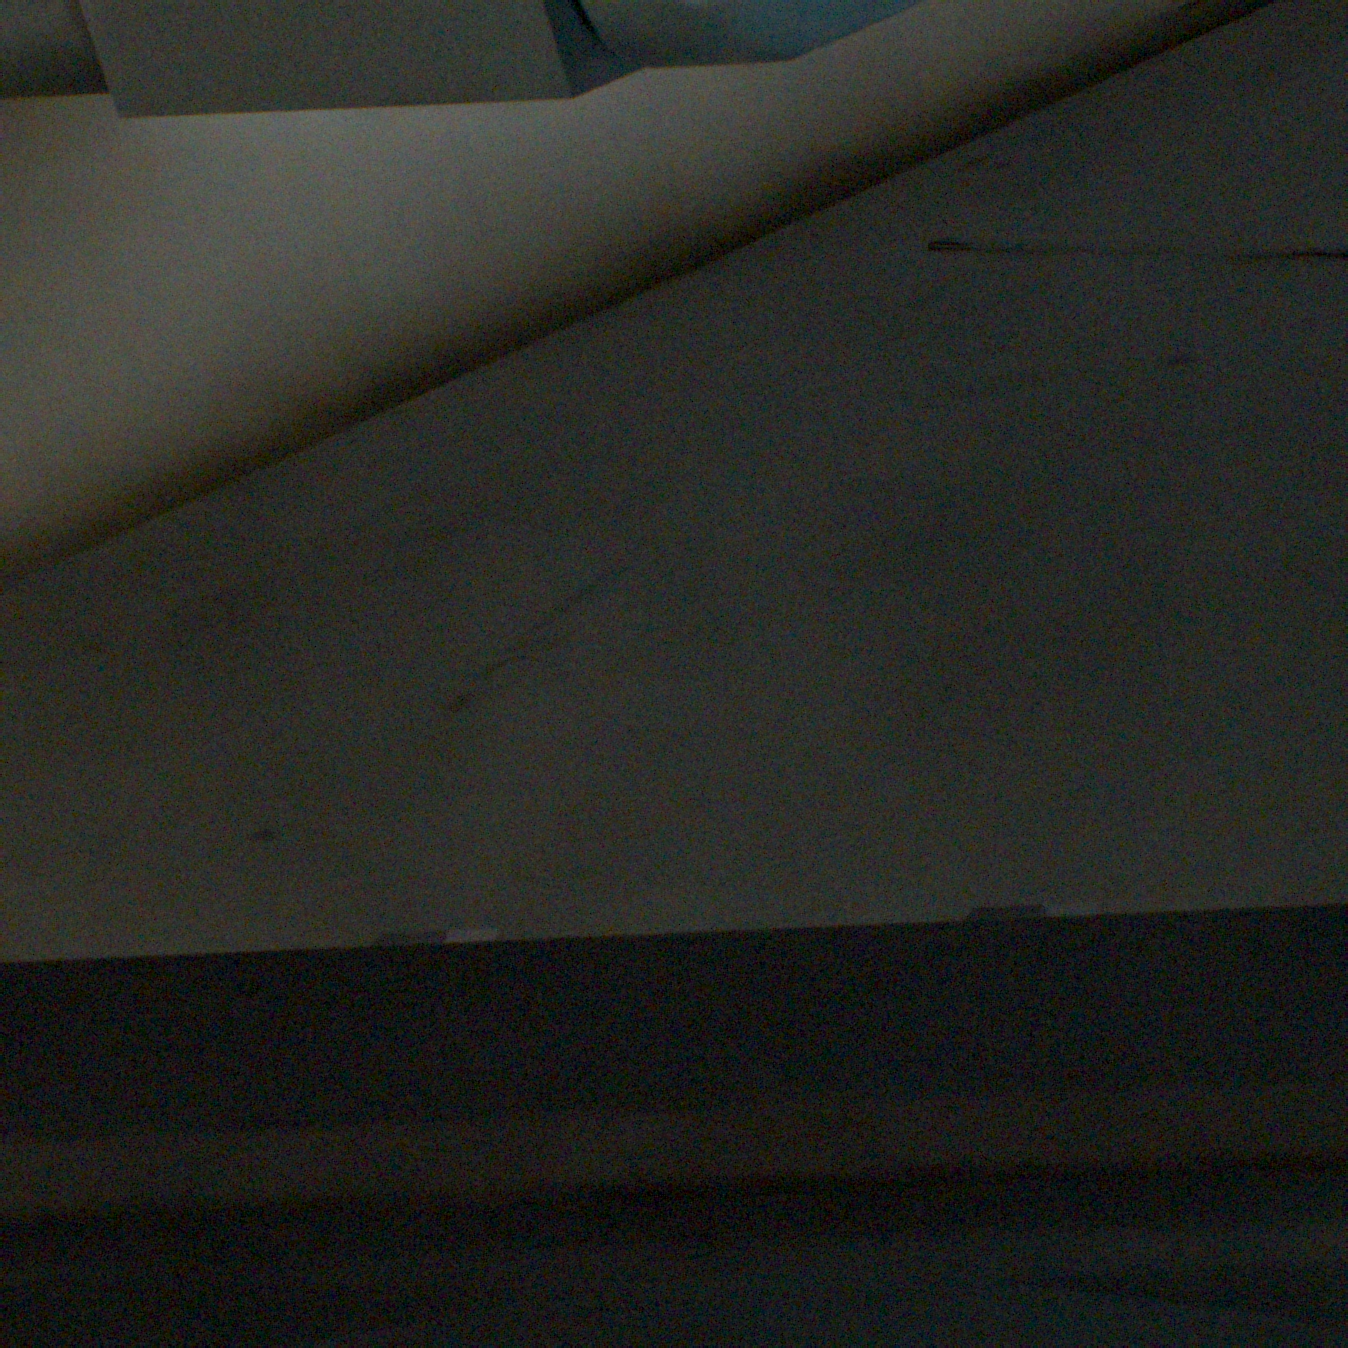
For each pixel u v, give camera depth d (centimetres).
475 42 16.6
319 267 63.3
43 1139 13.0
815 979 14.4
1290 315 51.7
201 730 47.8
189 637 52.1
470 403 61.1
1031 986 14.2
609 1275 12.1
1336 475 44.1
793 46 15.2
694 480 52.1
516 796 42.0
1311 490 43.9
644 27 15.5
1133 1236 12.2
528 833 40.7
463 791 42.6
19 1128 13.1
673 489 52.0
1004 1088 13.0
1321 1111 12.9
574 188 66.2
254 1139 13.0
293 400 63.3
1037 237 59.7
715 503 50.7
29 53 20.4
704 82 67.5
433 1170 12.9
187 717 48.6
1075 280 57.0
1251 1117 12.9
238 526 57.9
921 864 36.6
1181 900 34.0
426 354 64.7
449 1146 12.9
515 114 65.3
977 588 44.1
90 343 61.0
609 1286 12.0
